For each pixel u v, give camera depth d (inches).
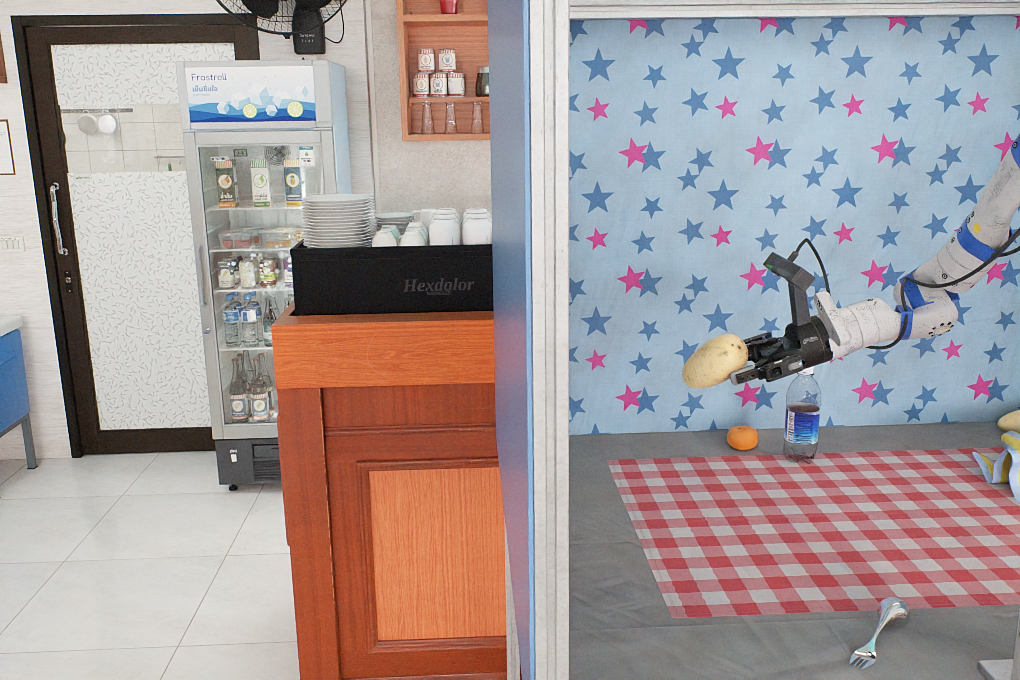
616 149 79.85
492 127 72.58
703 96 79.16
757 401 86.21
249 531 144.02
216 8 157.67
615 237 81.72
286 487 92.92
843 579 59.27
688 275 82.92
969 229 50.77
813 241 82.78
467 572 98.00
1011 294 85.01
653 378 85.11
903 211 82.56
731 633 53.49
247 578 129.63
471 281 93.76
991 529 65.85
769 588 58.31
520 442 44.71
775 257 56.34
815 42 78.57
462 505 96.11
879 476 75.40
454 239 93.83
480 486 95.69
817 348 55.07
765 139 80.34
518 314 43.48
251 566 133.02
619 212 81.20
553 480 40.28
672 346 84.46
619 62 78.10
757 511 69.29
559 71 35.77
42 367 171.29
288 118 142.39
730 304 83.79
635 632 53.73
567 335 38.36
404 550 97.02
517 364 45.52
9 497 158.07
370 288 93.42
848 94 79.78
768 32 78.16
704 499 71.52
